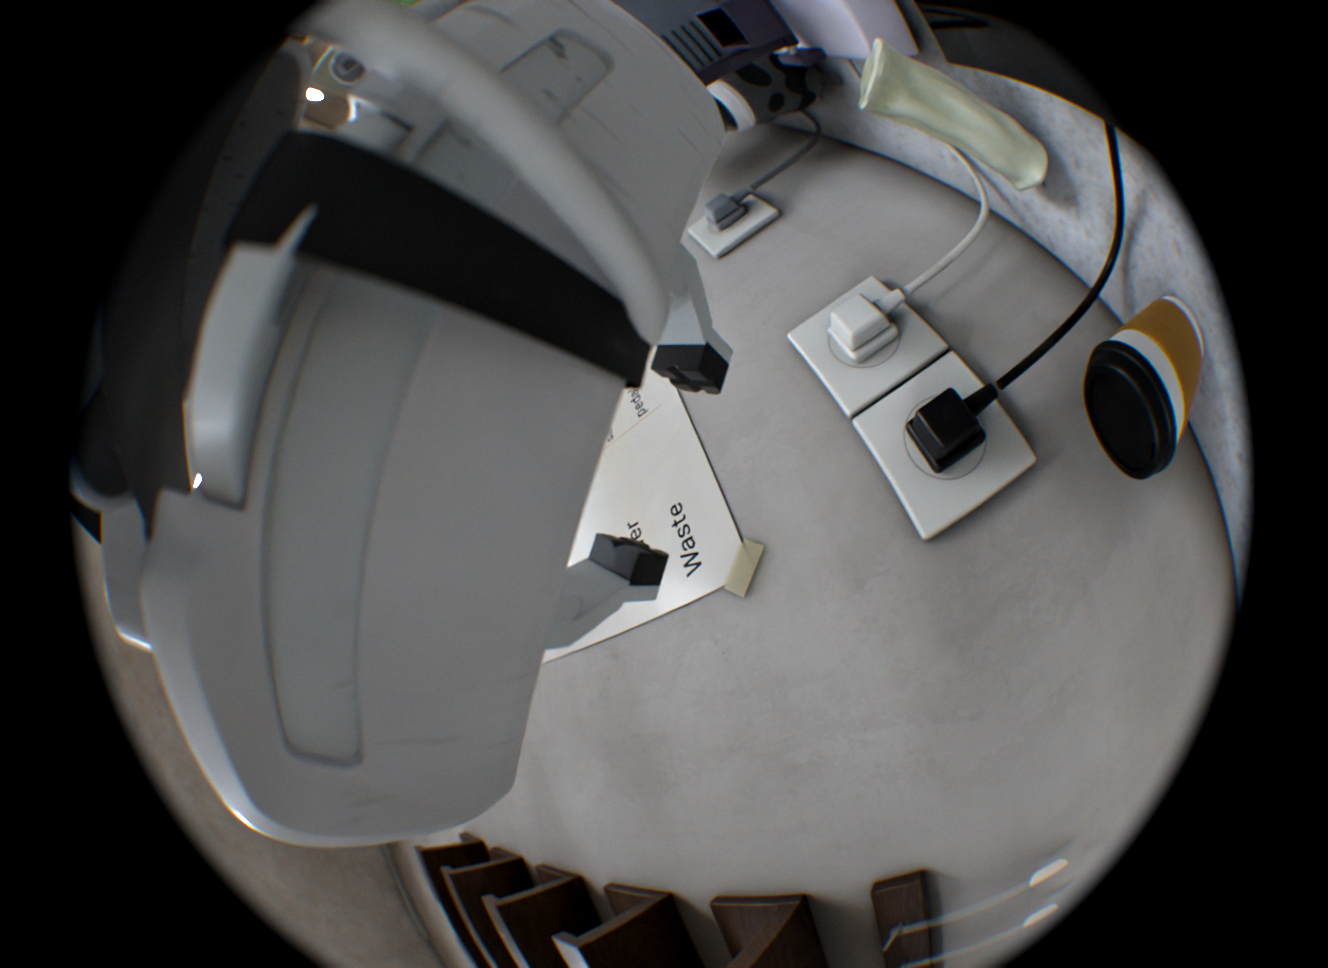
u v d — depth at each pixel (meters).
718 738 0.201
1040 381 0.134
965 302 0.173
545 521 0.061
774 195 0.309
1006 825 0.070
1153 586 0.057
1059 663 0.094
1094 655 0.079
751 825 0.164
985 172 0.126
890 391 0.194
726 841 0.167
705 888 0.155
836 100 0.200
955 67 0.060
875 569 0.180
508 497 0.055
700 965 0.109
